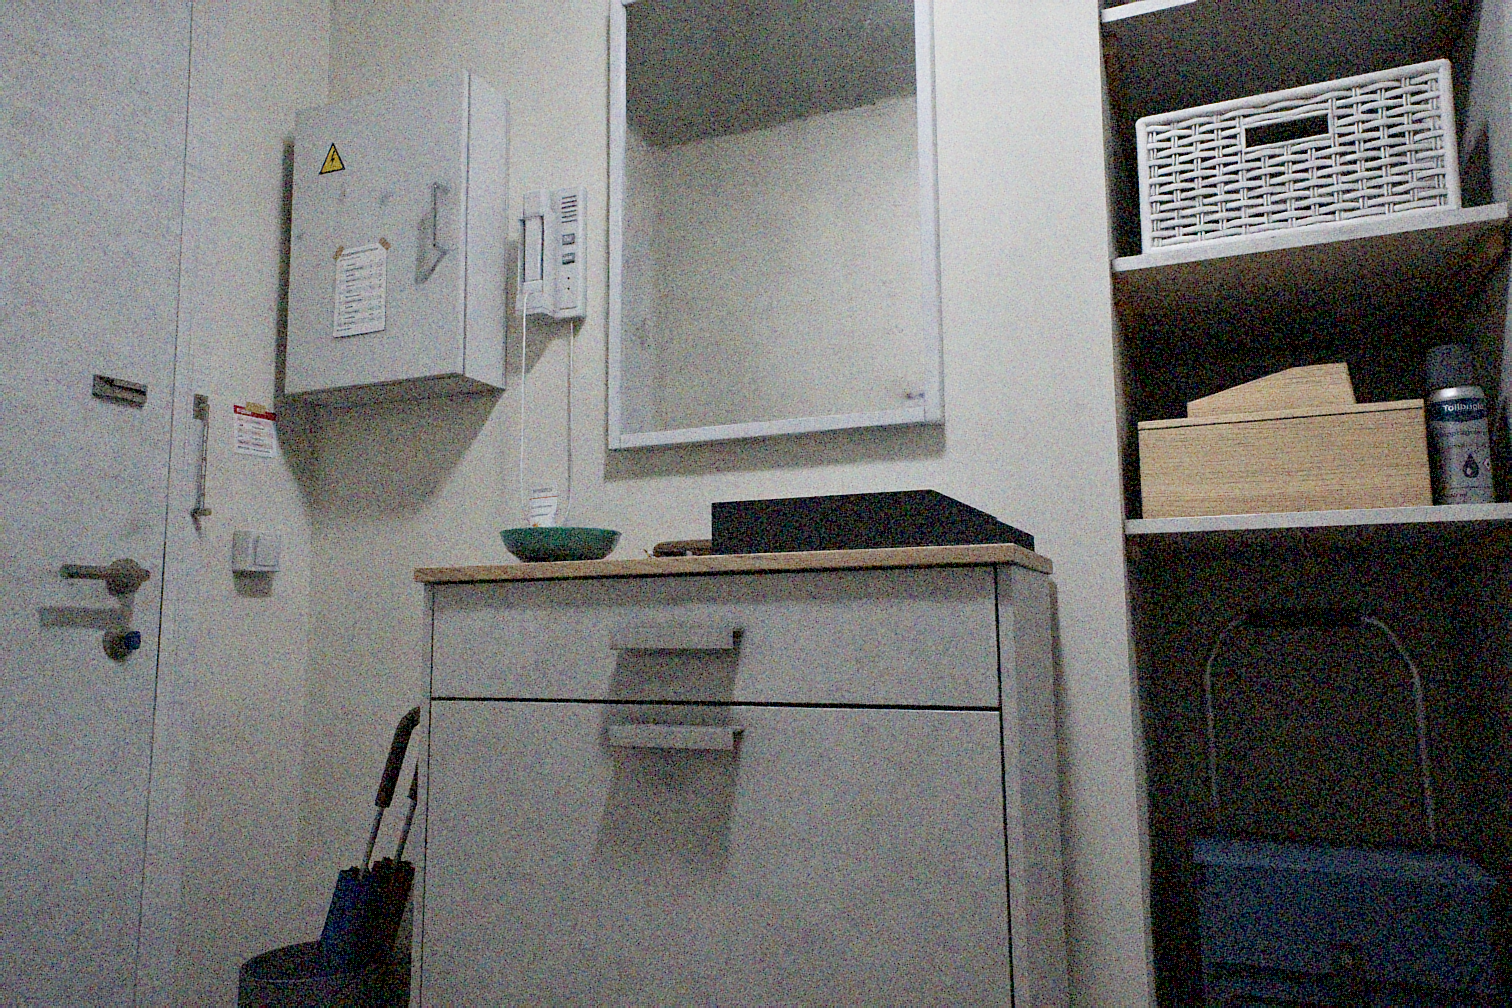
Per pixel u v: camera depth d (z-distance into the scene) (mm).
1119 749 1335
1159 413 1957
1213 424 1387
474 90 1737
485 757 1368
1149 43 1524
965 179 1493
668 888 1248
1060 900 1305
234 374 1772
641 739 1245
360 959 1609
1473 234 1313
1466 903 1262
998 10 1501
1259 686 1846
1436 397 1318
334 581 1869
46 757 1451
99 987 1503
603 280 1714
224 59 1780
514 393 1760
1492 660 1485
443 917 1367
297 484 1879
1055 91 1456
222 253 1766
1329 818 1785
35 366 1466
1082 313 1410
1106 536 1368
